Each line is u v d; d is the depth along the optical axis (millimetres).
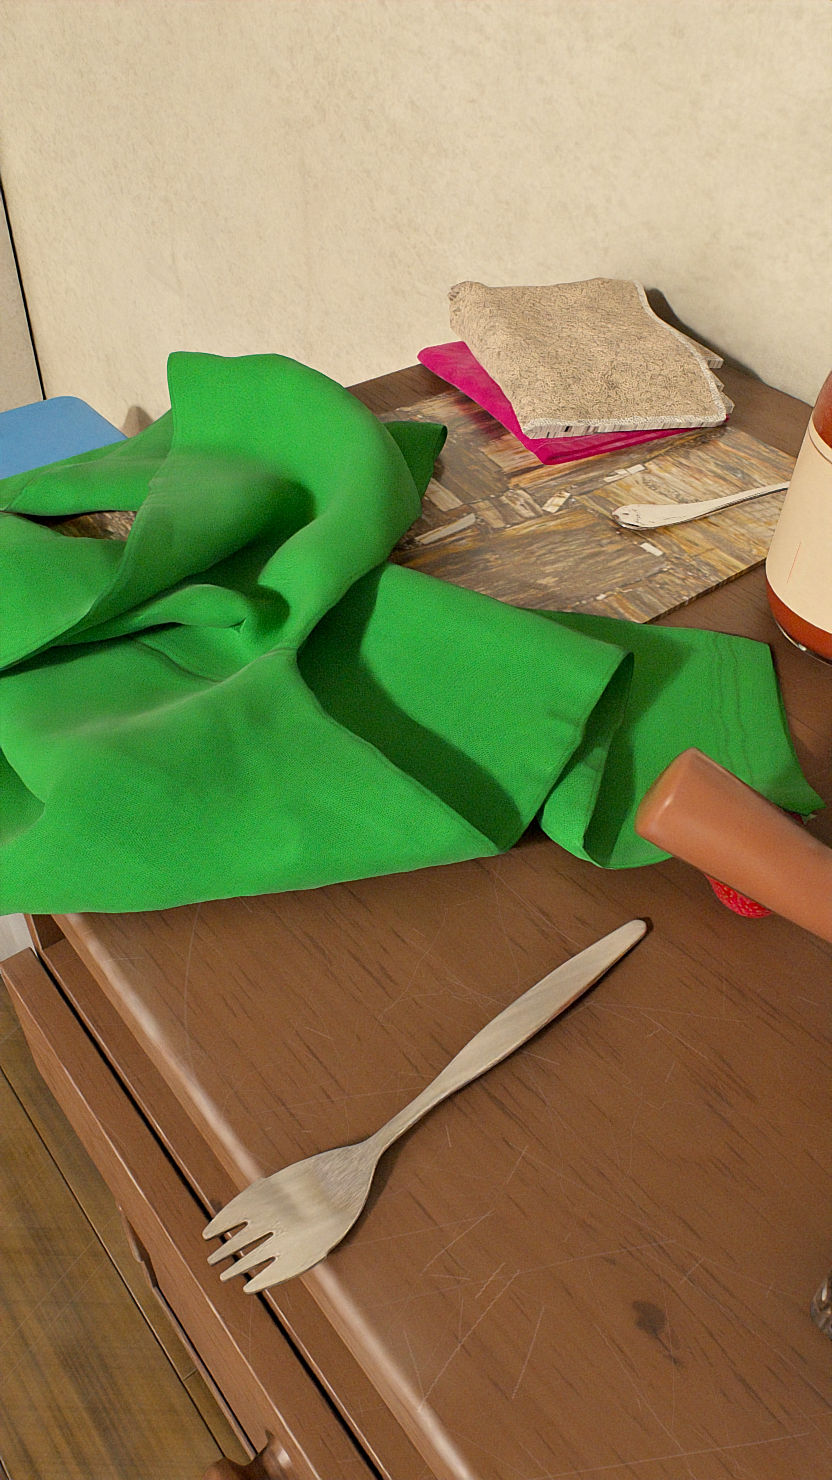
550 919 318
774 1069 285
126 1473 929
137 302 1148
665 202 591
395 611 387
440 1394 228
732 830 266
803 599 391
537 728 351
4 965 623
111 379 1287
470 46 653
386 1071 281
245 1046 285
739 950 312
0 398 1447
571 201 641
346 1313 240
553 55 609
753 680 395
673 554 453
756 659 404
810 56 498
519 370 517
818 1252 251
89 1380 979
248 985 298
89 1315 1018
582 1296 243
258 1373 477
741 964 309
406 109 717
